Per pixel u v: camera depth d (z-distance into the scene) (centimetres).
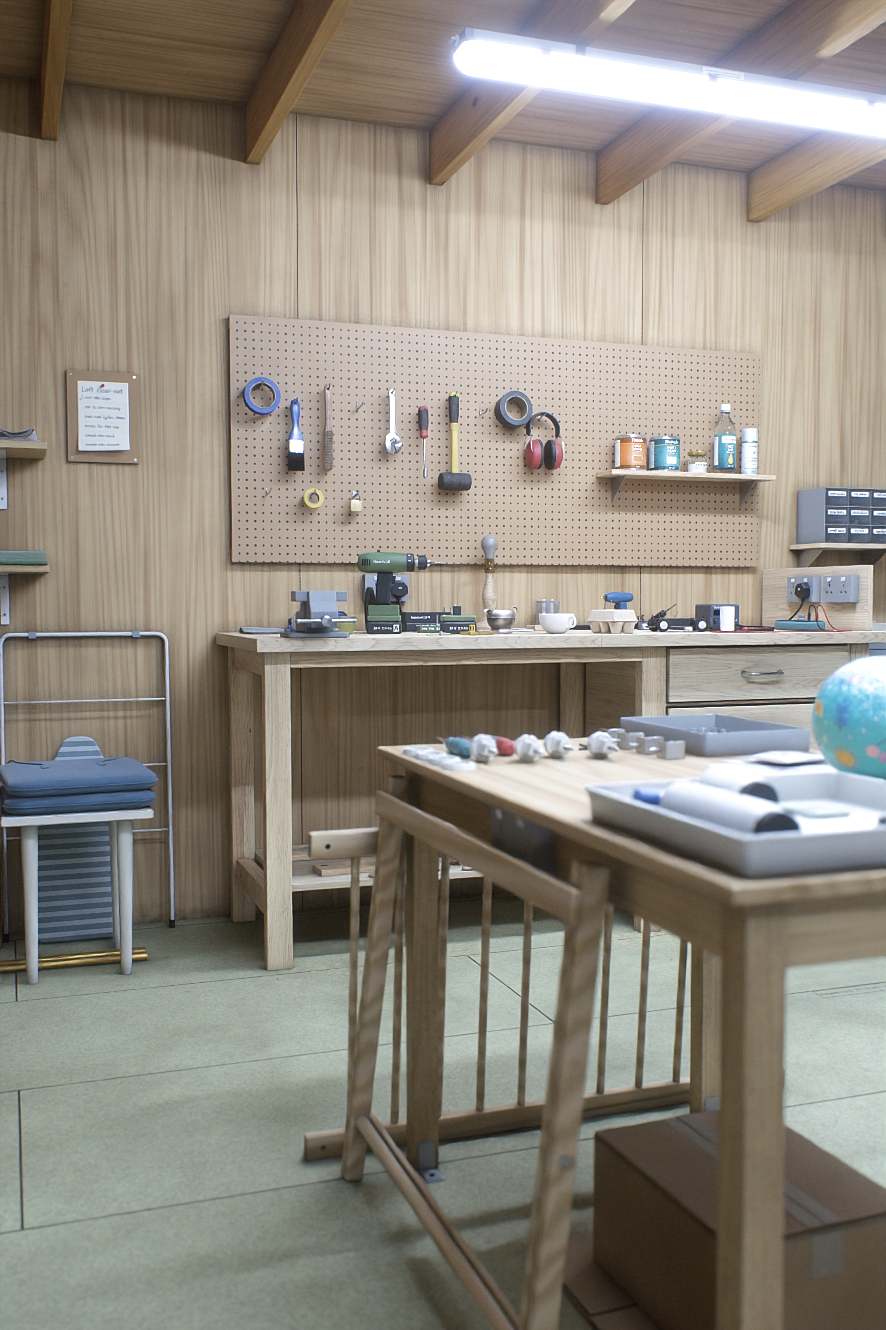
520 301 417.4
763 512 453.0
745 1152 118.9
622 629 368.2
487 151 410.8
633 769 190.2
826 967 338.6
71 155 367.8
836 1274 157.6
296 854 374.6
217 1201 207.1
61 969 337.8
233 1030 289.6
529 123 397.3
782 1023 119.5
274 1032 288.2
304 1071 264.3
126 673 380.7
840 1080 258.9
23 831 322.0
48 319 368.0
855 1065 267.2
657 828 130.5
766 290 448.7
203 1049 277.3
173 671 385.4
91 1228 198.2
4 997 314.0
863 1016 298.7
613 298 428.7
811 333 455.9
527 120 394.8
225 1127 236.2
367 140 397.2
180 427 382.3
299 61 313.1
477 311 412.5
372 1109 244.5
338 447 396.4
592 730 417.3
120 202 373.1
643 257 431.7
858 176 447.4
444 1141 229.9
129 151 373.2
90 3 317.1
